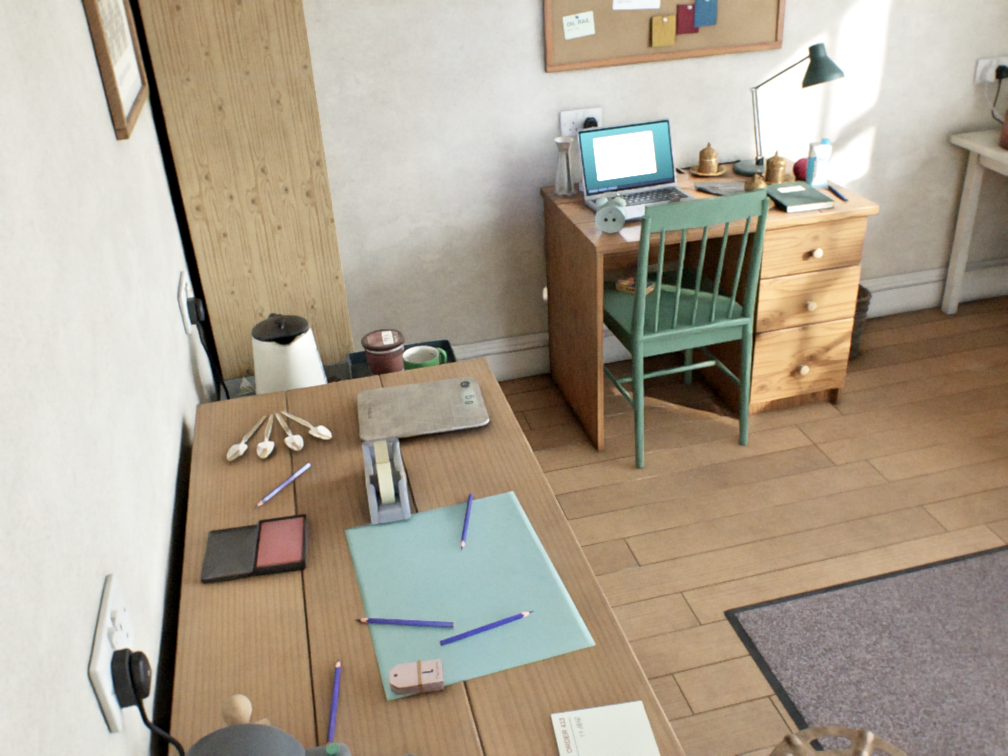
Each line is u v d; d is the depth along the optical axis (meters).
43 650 0.768
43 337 0.919
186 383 1.812
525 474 1.470
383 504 1.382
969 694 2.145
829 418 3.213
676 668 2.275
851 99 3.396
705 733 2.103
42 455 0.854
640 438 2.971
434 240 3.263
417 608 1.219
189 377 1.866
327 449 1.565
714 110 3.288
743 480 2.930
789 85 3.312
